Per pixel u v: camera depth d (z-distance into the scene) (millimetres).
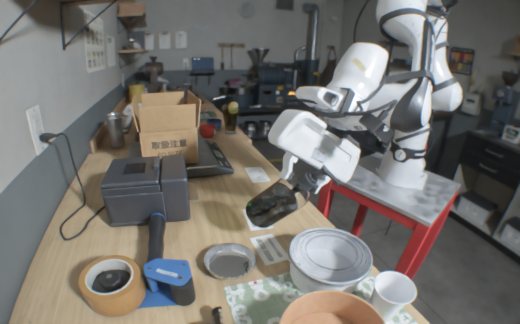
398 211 675
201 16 3174
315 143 437
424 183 799
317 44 3863
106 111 1367
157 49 3188
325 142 450
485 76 1928
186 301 372
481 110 2039
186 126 748
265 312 378
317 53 3931
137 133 1219
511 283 1221
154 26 3042
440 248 1657
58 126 668
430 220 609
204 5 3118
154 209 559
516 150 1362
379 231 1888
